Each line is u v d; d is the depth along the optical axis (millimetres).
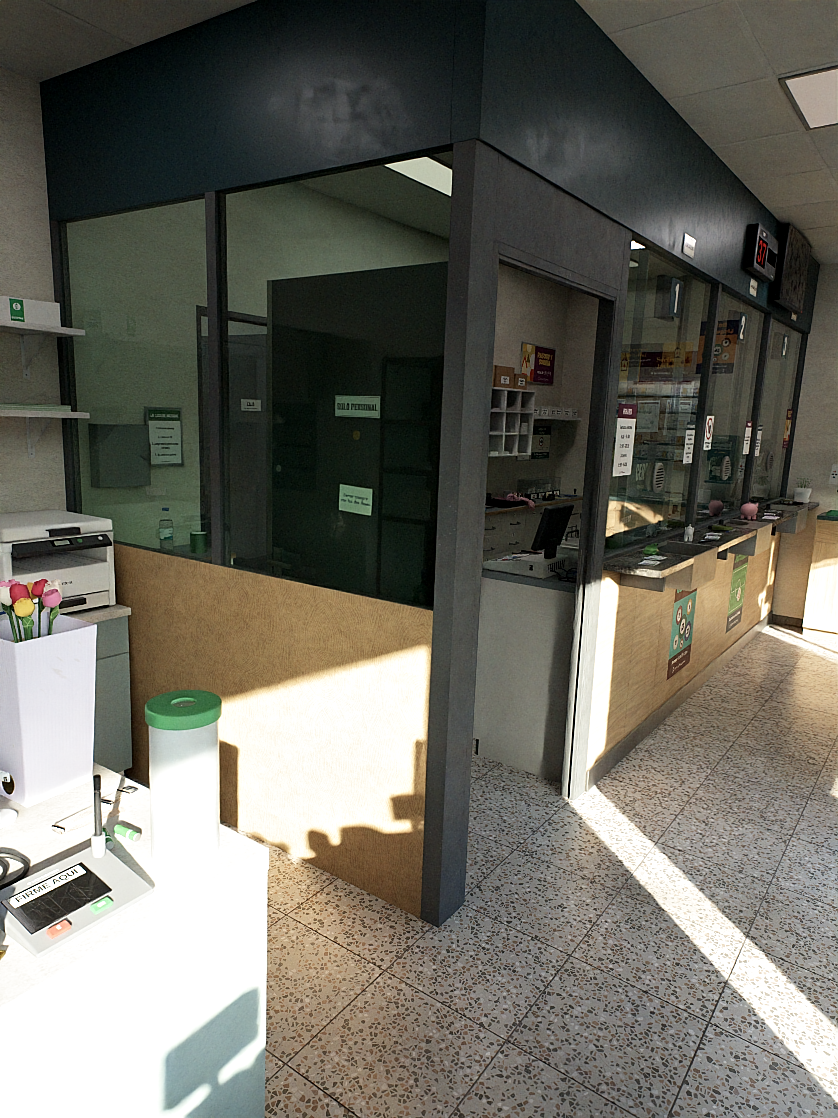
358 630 2471
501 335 6181
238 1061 1259
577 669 3191
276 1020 2058
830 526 5771
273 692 2748
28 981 948
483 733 3637
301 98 2324
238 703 2869
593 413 3007
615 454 3168
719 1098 1887
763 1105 1876
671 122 3058
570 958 2329
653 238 3084
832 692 4759
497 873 2736
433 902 2435
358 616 2464
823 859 2924
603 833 3028
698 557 3455
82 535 2965
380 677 2443
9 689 1302
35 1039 952
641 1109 1846
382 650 2423
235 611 2811
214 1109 1229
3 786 1283
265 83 2398
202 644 2948
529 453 6345
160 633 3095
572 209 2505
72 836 1256
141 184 2797
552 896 2620
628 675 3633
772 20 2406
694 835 3045
